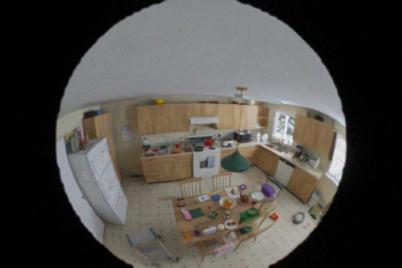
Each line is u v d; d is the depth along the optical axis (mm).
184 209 1546
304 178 2051
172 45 214
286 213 1870
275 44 143
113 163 2563
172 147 3382
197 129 3628
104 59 169
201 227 1263
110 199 1443
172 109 2920
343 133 814
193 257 1204
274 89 802
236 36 160
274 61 246
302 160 2444
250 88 1027
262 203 1375
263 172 3693
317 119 1837
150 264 821
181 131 3173
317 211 1284
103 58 159
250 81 666
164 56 286
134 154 3264
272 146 3752
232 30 138
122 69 319
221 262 1061
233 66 393
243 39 167
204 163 3789
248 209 1509
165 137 3408
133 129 3043
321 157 1884
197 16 98
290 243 910
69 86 129
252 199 1712
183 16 95
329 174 1416
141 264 708
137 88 966
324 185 1563
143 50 211
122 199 1986
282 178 2825
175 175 3217
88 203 1178
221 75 587
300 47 92
